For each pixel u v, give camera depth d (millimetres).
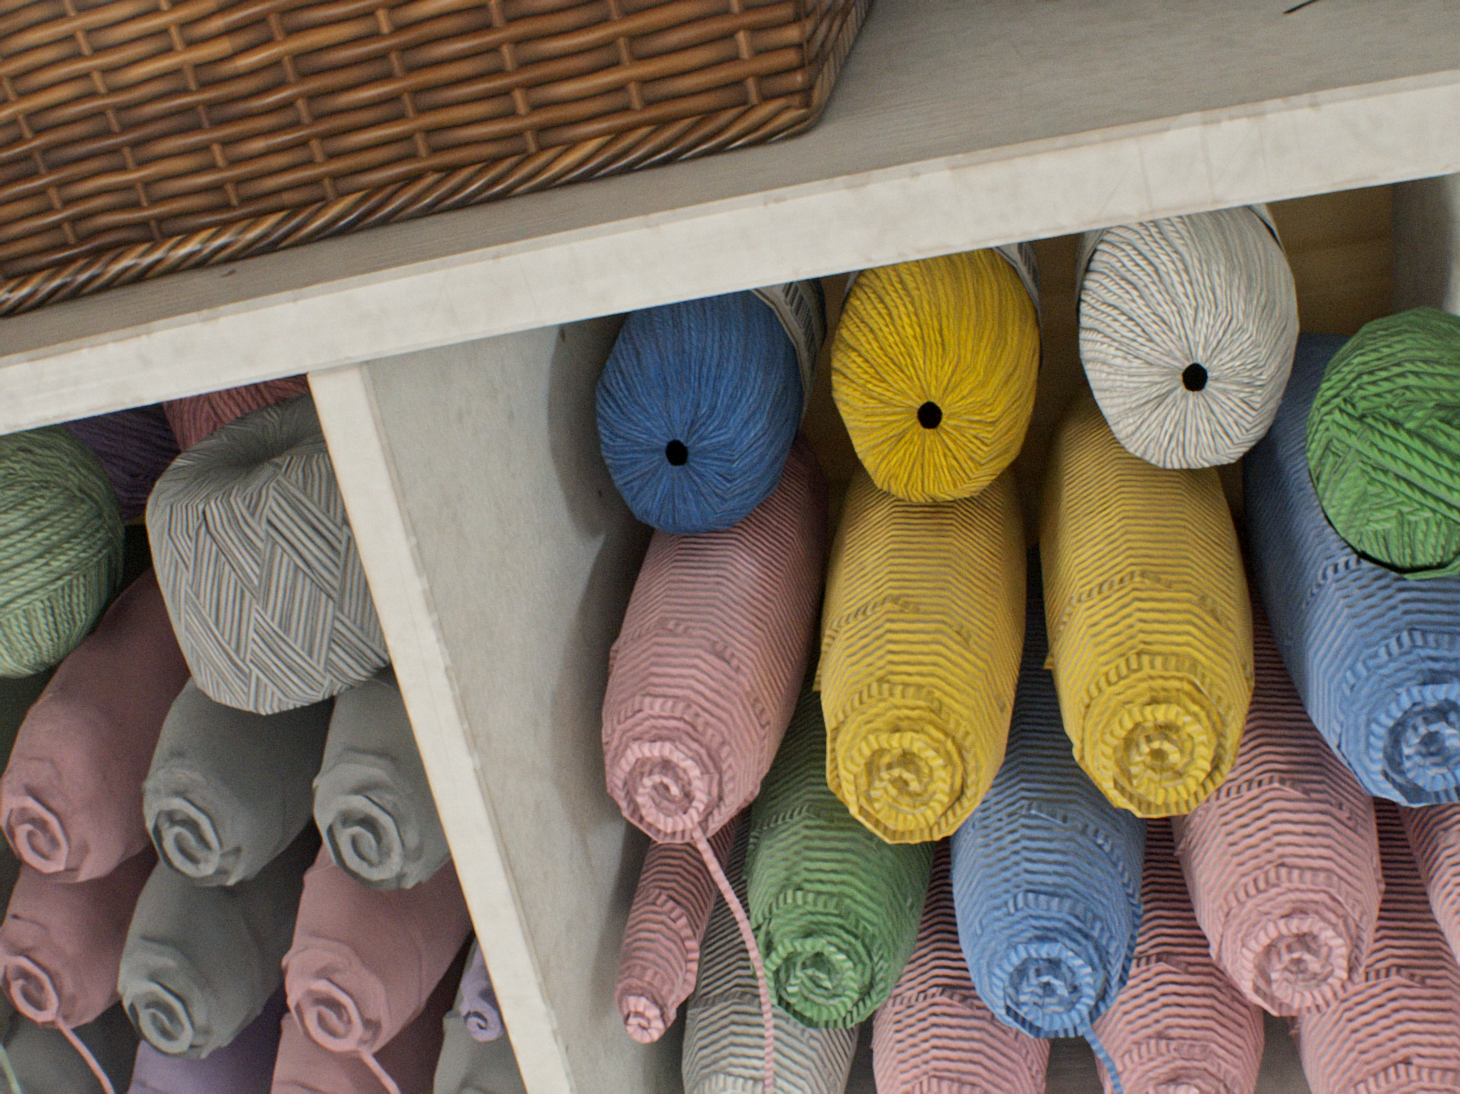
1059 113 302
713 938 518
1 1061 558
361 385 343
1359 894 386
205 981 484
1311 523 404
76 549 478
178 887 500
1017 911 405
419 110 350
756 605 450
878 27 439
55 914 518
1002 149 290
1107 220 290
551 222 327
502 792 400
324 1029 480
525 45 337
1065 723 409
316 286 334
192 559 412
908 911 443
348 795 435
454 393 389
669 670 422
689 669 422
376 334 334
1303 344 492
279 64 349
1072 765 436
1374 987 422
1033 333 431
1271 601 427
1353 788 412
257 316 338
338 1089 507
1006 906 409
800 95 332
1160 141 281
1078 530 428
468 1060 494
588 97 341
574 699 459
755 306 455
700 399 425
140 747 501
